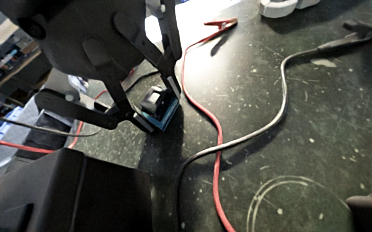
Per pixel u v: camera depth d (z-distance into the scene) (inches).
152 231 4.01
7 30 12.80
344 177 3.12
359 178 2.99
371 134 3.29
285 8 6.30
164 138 5.71
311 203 3.14
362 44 4.64
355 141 3.37
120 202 3.04
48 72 71.38
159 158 5.33
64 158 2.00
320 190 3.19
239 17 8.39
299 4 6.43
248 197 3.72
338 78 4.37
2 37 13.13
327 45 4.86
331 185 3.15
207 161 4.65
